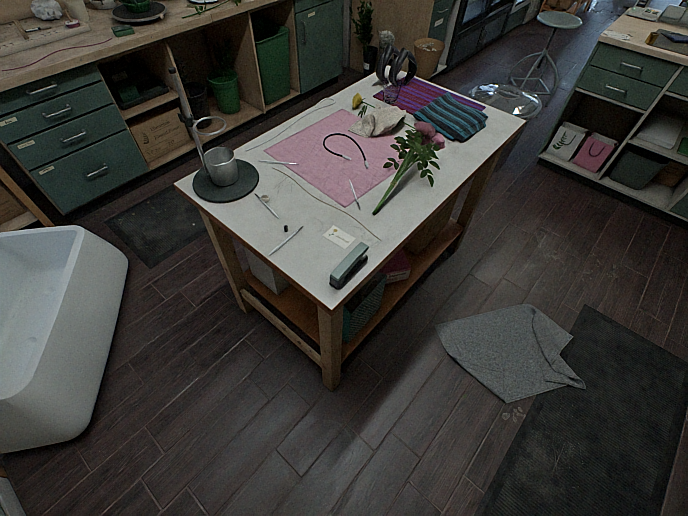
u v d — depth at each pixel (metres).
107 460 1.483
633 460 1.522
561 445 1.551
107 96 2.001
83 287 1.605
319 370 1.735
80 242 1.662
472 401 1.661
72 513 1.372
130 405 1.617
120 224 2.283
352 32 3.415
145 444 1.522
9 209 2.003
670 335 1.892
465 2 3.148
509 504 1.416
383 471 1.480
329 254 1.058
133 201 2.419
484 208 2.453
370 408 1.632
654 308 1.992
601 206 2.491
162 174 2.587
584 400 1.671
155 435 1.544
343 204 1.189
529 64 3.826
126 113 2.177
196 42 2.822
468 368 1.743
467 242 2.260
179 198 2.441
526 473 1.483
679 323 1.937
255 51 2.561
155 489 1.425
